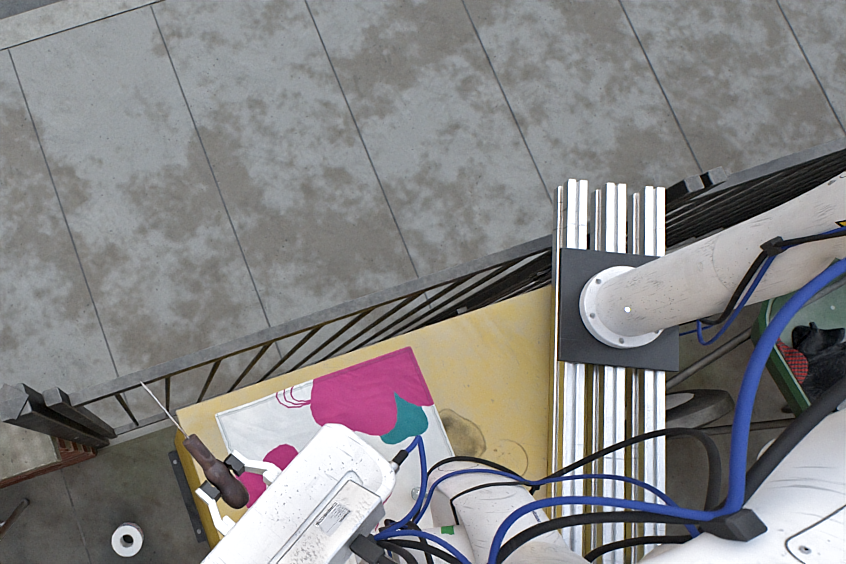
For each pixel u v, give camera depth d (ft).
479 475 1.684
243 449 2.285
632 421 2.263
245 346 2.668
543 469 2.278
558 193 2.376
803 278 1.576
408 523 1.606
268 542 1.169
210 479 1.299
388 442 2.288
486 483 1.618
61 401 2.404
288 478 1.217
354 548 0.925
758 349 0.605
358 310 2.689
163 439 5.339
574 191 2.310
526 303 2.359
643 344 2.182
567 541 2.146
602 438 2.205
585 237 2.287
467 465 1.805
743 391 0.616
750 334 4.417
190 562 5.206
